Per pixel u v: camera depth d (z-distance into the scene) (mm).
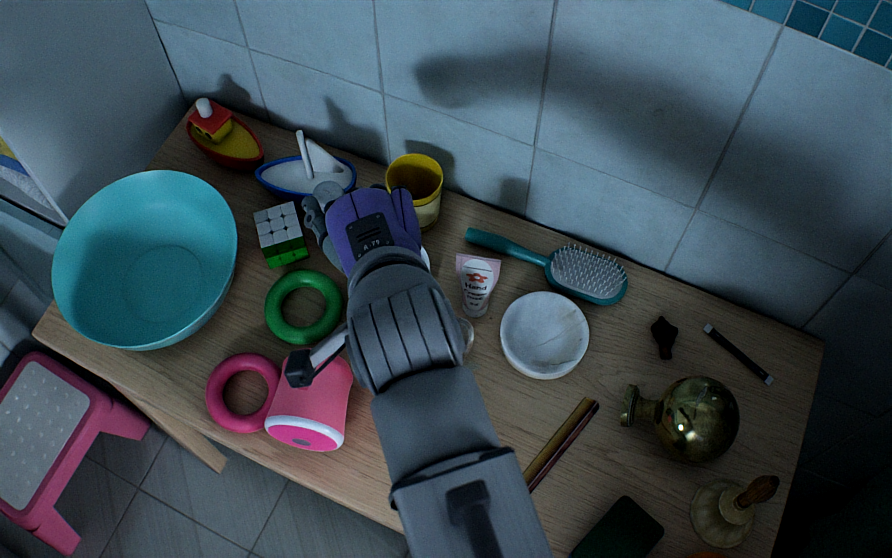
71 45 873
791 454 868
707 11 621
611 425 890
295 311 961
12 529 1545
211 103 1021
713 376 917
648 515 809
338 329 580
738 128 719
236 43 973
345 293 973
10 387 1490
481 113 882
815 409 1107
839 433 1135
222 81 1069
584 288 956
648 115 762
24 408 1468
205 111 997
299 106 1039
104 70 952
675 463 867
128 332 927
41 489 1391
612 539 798
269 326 936
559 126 840
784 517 1559
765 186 767
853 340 915
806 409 894
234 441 883
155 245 999
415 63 857
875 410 1029
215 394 888
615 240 978
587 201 935
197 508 1582
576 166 887
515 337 928
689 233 895
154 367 925
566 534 832
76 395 1483
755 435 881
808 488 1371
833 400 1060
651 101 744
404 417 459
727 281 940
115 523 1561
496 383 916
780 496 845
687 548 821
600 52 720
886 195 691
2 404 1471
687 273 966
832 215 753
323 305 965
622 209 917
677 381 843
